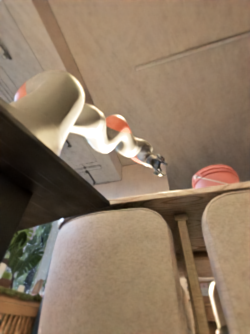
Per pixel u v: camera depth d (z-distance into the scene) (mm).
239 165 4386
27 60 2420
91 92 3182
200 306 423
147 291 399
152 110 3395
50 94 469
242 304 328
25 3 1995
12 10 2043
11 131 255
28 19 2098
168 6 2313
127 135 1013
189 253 503
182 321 360
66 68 2507
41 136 376
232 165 4395
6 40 2260
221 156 4190
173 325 356
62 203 395
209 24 2431
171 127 3657
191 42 2588
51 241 3682
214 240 403
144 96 3200
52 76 516
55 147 413
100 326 385
